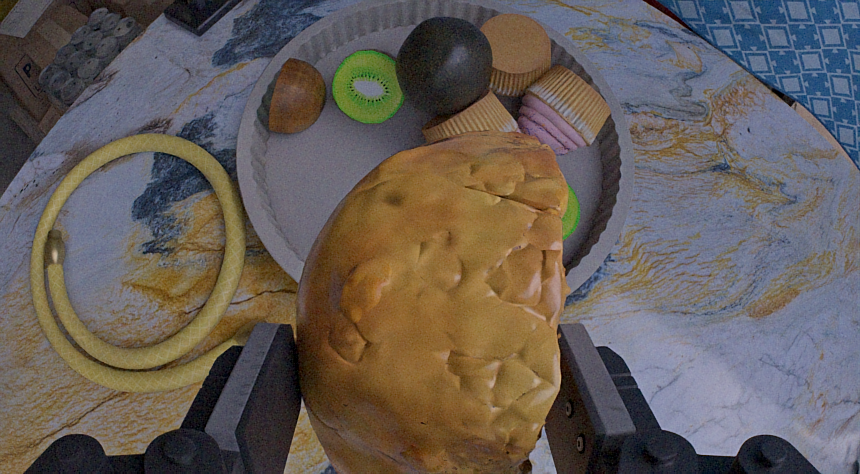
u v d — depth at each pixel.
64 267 0.345
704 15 0.450
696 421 0.334
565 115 0.355
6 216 0.355
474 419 0.081
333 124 0.400
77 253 0.350
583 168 0.399
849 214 0.411
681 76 0.447
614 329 0.357
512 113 0.413
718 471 0.066
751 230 0.393
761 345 0.357
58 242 0.336
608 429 0.074
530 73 0.371
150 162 0.382
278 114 0.356
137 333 0.333
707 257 0.381
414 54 0.313
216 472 0.062
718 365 0.350
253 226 0.337
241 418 0.075
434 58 0.306
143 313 0.339
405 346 0.086
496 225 0.092
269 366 0.089
